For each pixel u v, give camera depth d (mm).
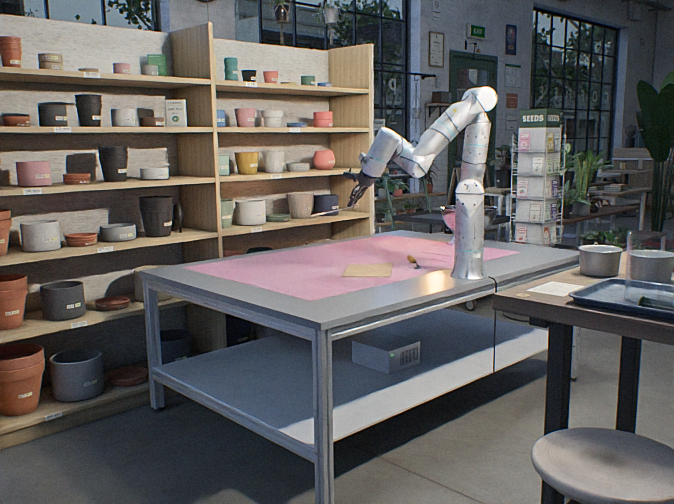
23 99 3085
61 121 2957
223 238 3970
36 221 3044
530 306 1668
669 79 6502
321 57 4354
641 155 11491
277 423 2524
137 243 3177
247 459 2739
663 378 3584
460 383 2908
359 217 4251
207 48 3344
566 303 1631
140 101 3496
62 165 3247
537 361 3883
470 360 3207
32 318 3088
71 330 3375
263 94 4056
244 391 2851
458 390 3455
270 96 4096
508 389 3459
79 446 2877
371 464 2682
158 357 3188
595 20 11500
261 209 3766
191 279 2909
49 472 2654
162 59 3442
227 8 6143
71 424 3067
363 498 2429
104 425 3088
